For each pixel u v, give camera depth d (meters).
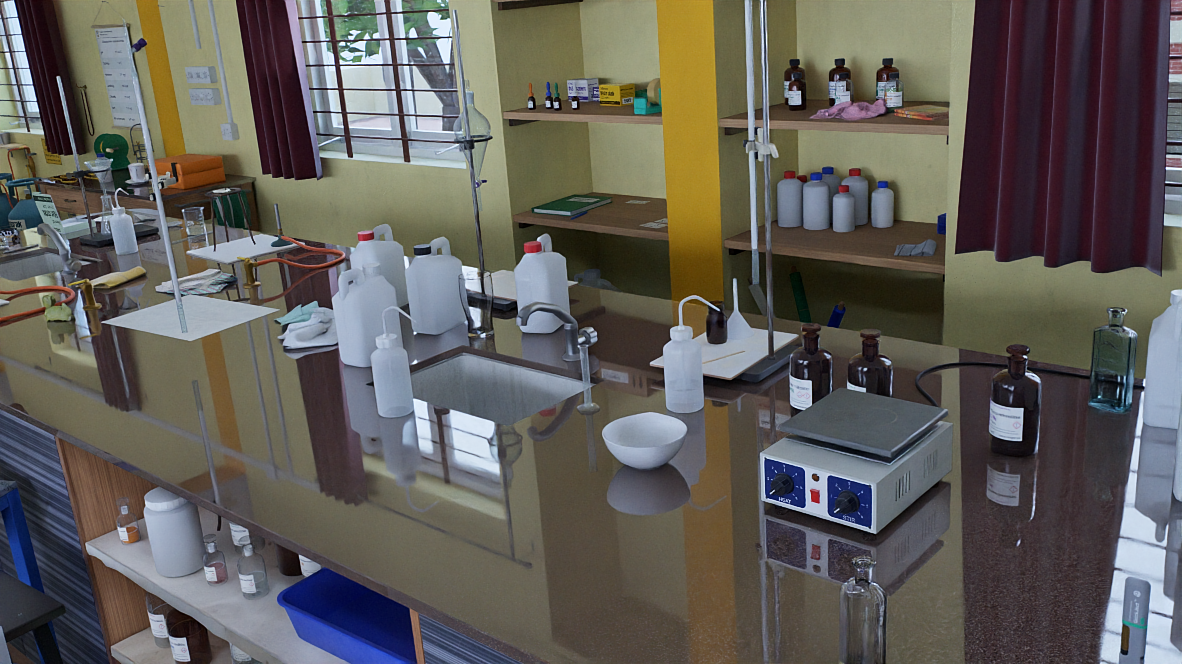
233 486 2.002
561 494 1.870
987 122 3.274
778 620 1.465
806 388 2.043
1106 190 3.023
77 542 2.496
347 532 1.797
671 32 4.014
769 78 4.200
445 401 2.673
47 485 2.522
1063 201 3.123
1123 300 3.223
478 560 1.678
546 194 5.002
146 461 2.143
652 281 5.147
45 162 7.948
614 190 5.145
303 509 1.890
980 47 3.182
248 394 2.463
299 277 3.454
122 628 2.574
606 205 4.910
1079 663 1.331
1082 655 1.345
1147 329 3.202
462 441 2.119
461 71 2.802
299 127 5.546
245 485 2.002
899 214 4.220
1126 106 2.972
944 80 3.956
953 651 1.372
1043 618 1.424
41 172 8.044
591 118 4.400
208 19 6.015
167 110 6.581
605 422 2.155
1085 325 3.317
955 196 3.475
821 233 4.115
